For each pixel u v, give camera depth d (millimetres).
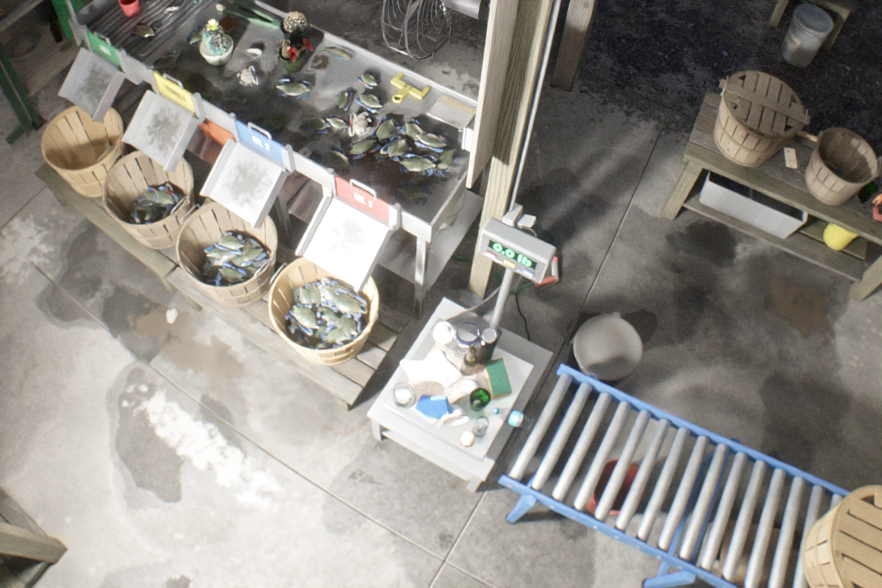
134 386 2875
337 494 2603
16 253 3312
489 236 2193
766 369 3037
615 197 3812
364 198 2651
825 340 3133
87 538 2345
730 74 4562
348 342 2779
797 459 2687
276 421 2826
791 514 2091
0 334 2965
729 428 2824
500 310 2553
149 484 2548
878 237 2969
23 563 2163
